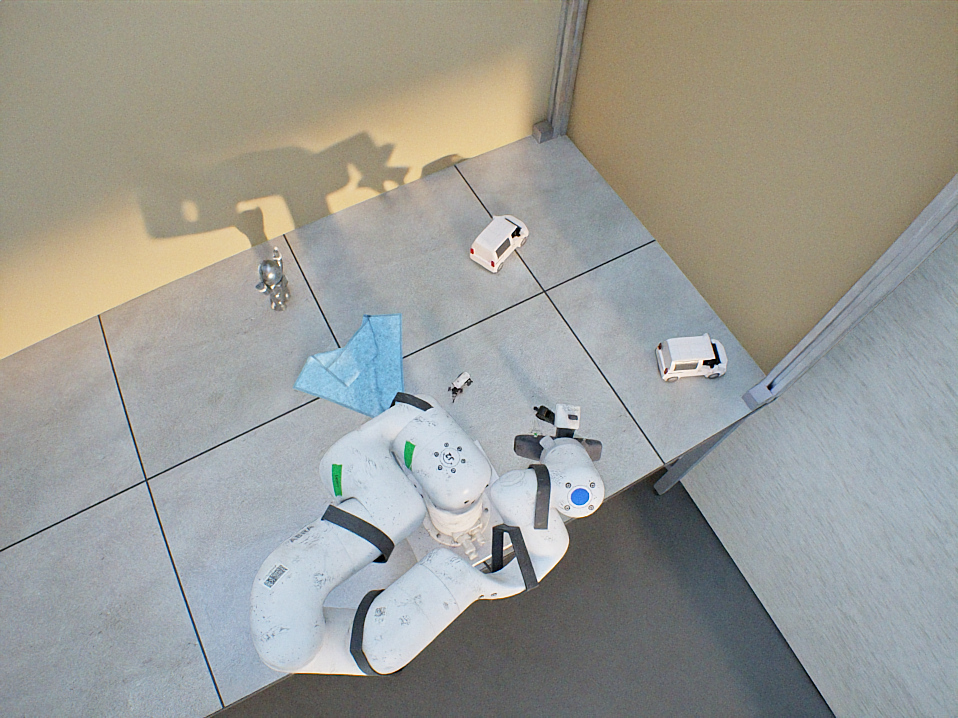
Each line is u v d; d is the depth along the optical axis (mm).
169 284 1329
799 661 1711
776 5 833
